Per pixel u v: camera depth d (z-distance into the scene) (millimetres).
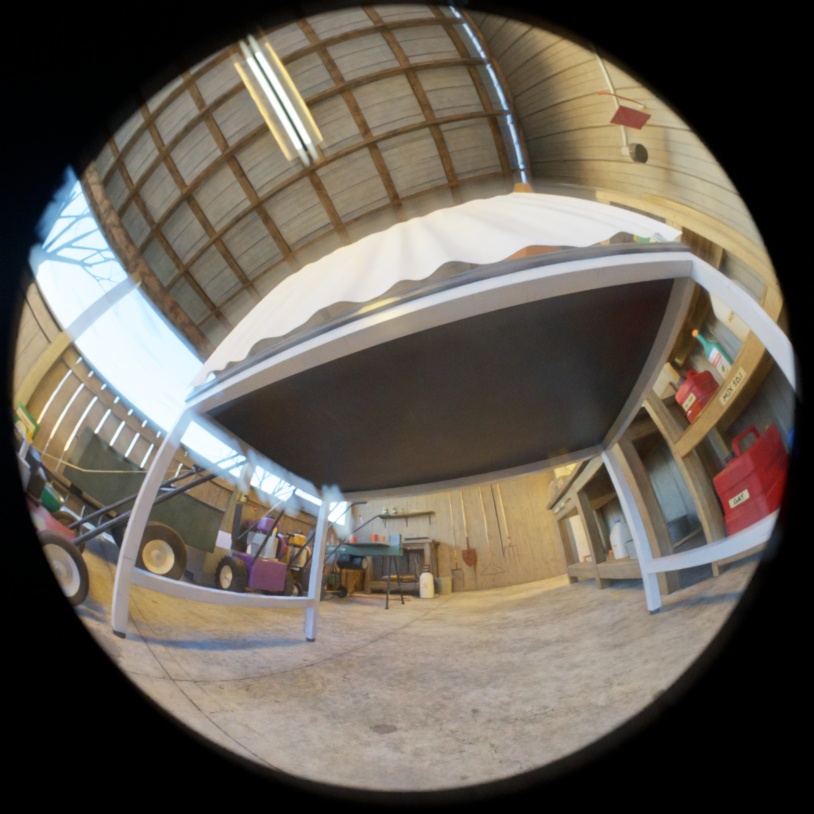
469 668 449
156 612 332
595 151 649
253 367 476
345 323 415
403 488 1042
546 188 1383
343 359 480
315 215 1756
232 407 603
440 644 723
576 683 196
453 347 459
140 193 889
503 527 3280
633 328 389
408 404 594
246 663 324
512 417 643
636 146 299
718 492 310
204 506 1086
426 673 445
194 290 1909
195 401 539
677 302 287
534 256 331
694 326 558
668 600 317
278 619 890
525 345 450
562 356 468
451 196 1777
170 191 1078
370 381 531
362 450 779
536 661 388
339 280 533
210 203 1372
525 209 541
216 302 2135
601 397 578
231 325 2365
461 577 3000
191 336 2006
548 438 746
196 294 1981
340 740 118
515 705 199
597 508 1851
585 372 503
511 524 3260
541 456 856
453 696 293
